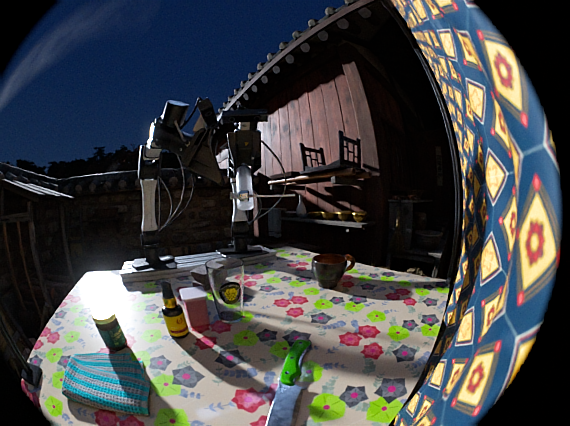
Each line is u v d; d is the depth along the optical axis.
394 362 0.194
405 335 0.253
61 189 1.368
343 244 1.709
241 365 0.259
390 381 0.155
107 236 1.887
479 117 0.051
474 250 0.116
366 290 0.505
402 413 0.073
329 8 0.857
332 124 1.675
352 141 1.247
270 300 0.520
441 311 0.269
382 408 0.108
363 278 0.598
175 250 2.356
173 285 0.601
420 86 1.831
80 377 0.089
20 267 0.444
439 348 0.130
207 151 0.384
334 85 1.540
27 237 0.633
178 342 0.305
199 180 2.635
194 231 2.560
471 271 0.115
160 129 0.375
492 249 0.052
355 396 0.152
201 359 0.265
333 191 1.782
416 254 1.042
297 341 0.309
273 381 0.217
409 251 1.094
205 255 0.873
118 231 1.932
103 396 0.085
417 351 0.192
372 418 0.097
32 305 0.400
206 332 0.357
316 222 1.591
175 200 2.403
